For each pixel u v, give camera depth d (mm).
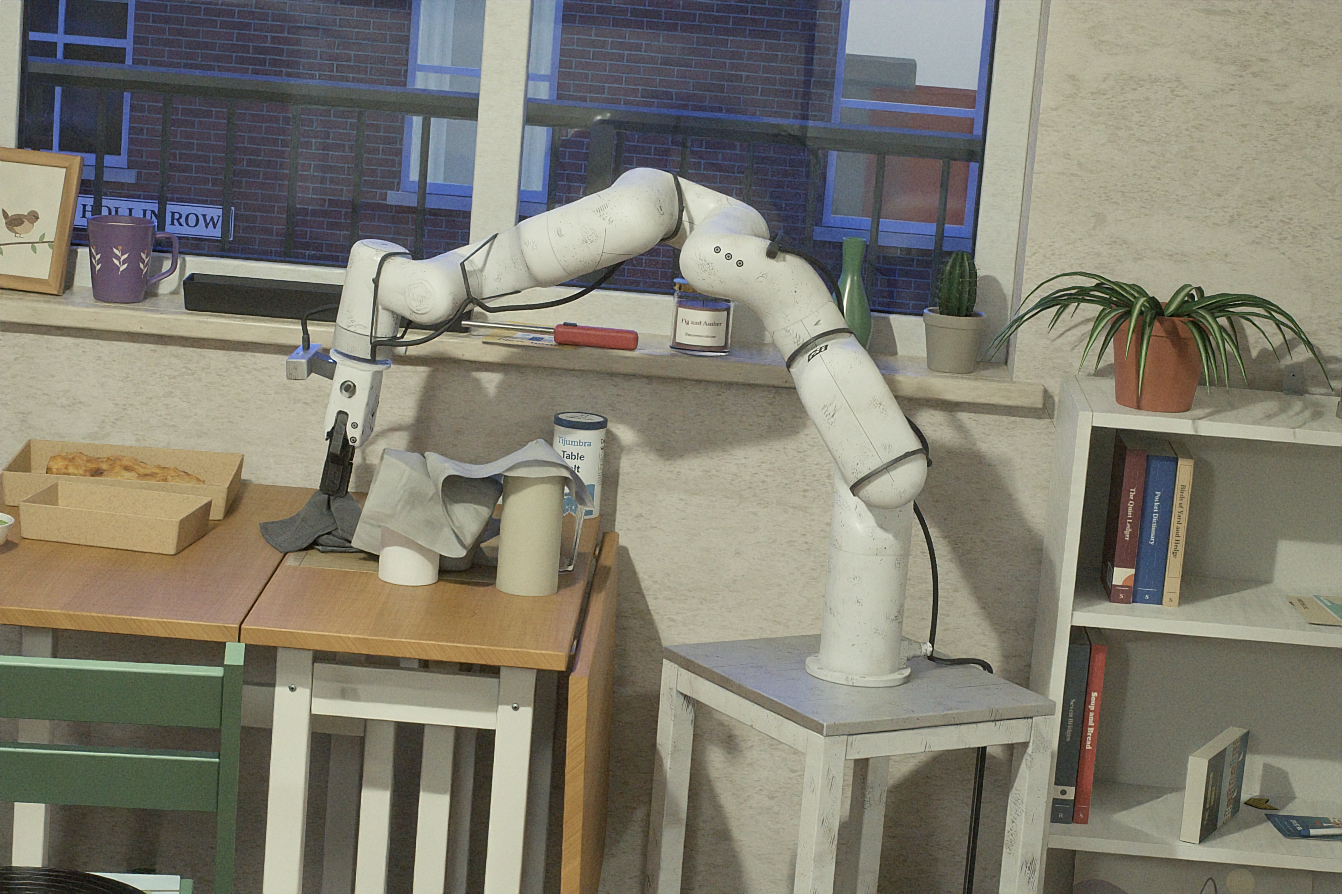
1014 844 4073
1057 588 4289
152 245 4534
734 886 4638
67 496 4233
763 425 4518
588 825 3973
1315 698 4543
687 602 4566
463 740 4381
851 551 4033
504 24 4557
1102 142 4434
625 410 4520
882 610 4044
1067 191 4447
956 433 4512
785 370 4467
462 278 4100
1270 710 4548
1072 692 4338
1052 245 4461
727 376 4471
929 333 4510
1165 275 4464
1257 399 4401
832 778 3894
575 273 4037
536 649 3788
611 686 4494
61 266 4540
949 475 4522
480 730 4608
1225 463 4488
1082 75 4418
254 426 4539
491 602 3982
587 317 4630
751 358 4500
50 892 3701
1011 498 4526
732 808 4618
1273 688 4542
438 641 3789
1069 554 4249
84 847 4657
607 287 4639
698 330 4476
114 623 3794
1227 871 4576
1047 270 4467
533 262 4026
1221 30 4402
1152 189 4443
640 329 4630
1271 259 4455
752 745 4600
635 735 4603
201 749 4625
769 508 4538
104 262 4507
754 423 4518
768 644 4205
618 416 4522
